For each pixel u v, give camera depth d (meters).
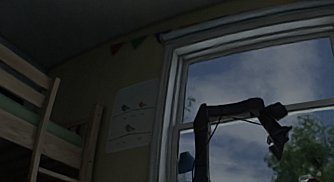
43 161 1.506
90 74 1.894
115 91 1.767
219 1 1.806
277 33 1.727
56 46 1.851
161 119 1.600
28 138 1.120
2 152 1.274
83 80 1.894
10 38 1.585
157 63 1.756
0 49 0.911
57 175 1.267
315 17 1.628
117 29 1.872
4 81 0.958
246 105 1.108
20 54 1.747
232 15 1.670
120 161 1.584
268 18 1.667
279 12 1.652
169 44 1.768
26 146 1.106
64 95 1.902
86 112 1.685
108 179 1.567
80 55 2.012
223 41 1.758
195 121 1.053
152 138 1.562
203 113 1.066
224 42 1.769
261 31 1.706
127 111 1.684
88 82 1.870
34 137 1.159
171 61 1.735
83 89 1.861
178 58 1.824
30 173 1.105
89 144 1.574
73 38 1.829
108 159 1.609
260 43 1.779
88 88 1.849
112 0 1.594
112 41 1.956
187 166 1.211
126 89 1.745
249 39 1.753
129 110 1.682
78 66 1.970
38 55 1.877
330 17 1.619
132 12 1.747
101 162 1.615
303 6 1.612
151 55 1.794
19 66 1.040
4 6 1.292
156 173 1.503
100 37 1.905
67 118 1.811
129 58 1.838
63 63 2.047
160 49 1.793
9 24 1.456
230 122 1.648
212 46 1.792
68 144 1.408
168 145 1.631
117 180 1.551
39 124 1.187
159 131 1.575
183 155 1.224
